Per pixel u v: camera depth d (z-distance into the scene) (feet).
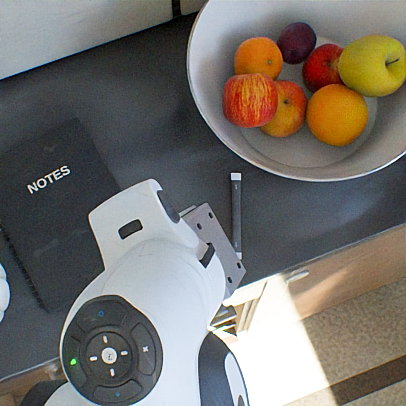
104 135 3.304
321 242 3.167
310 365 5.768
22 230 3.139
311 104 3.088
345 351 5.798
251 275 3.126
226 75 3.274
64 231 3.138
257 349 5.802
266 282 3.541
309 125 3.114
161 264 1.821
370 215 3.201
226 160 3.271
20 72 3.391
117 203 2.082
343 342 5.818
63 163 3.225
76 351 1.633
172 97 3.357
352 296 5.397
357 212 3.205
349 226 3.187
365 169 2.890
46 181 3.201
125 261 1.832
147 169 3.259
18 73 3.390
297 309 4.872
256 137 3.265
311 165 3.224
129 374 1.607
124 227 2.064
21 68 3.326
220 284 2.071
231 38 3.247
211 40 3.138
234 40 3.266
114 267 1.801
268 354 5.791
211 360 1.772
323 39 3.396
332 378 5.740
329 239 3.171
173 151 3.283
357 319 5.869
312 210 3.207
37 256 3.108
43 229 3.141
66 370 1.653
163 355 1.604
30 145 3.248
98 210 2.104
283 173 2.850
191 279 1.886
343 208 3.210
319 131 3.071
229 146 2.863
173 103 3.348
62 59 3.410
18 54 3.217
